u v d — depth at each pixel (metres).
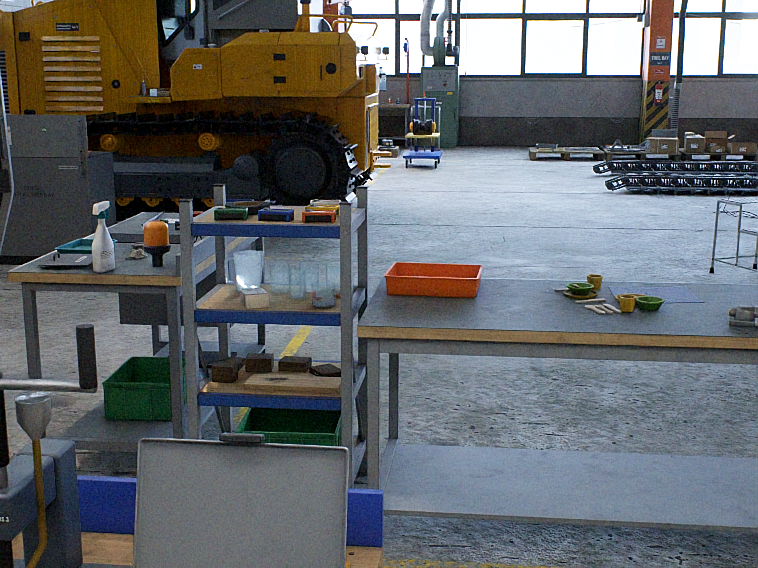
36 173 8.524
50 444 1.617
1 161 5.321
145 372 4.837
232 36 10.460
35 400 1.482
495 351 3.436
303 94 9.915
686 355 3.367
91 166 8.526
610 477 3.877
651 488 3.779
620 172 14.971
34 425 1.445
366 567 1.731
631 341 3.347
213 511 1.463
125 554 1.776
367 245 4.158
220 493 1.463
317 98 10.397
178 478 1.472
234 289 4.151
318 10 11.348
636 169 15.112
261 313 3.786
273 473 1.455
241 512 1.458
